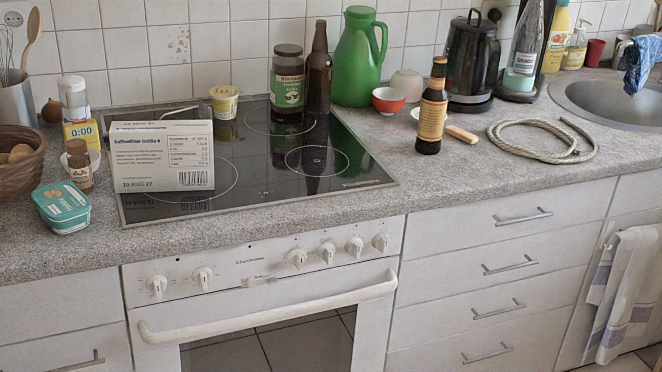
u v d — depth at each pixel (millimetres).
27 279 1093
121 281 1243
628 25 2148
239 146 1477
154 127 1232
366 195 1335
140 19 1543
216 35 1633
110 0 1495
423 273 1497
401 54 1870
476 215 1465
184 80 1662
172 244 1168
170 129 1229
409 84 1739
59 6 1461
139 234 1170
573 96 2011
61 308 1172
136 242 1149
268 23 1670
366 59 1652
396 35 1831
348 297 1357
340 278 1403
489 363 1794
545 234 1595
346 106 1713
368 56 1652
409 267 1469
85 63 1546
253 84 1741
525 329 1775
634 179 1617
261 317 1289
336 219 1286
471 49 1657
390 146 1534
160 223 1200
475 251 1527
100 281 1174
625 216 1683
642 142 1639
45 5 1449
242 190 1313
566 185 1530
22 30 1447
